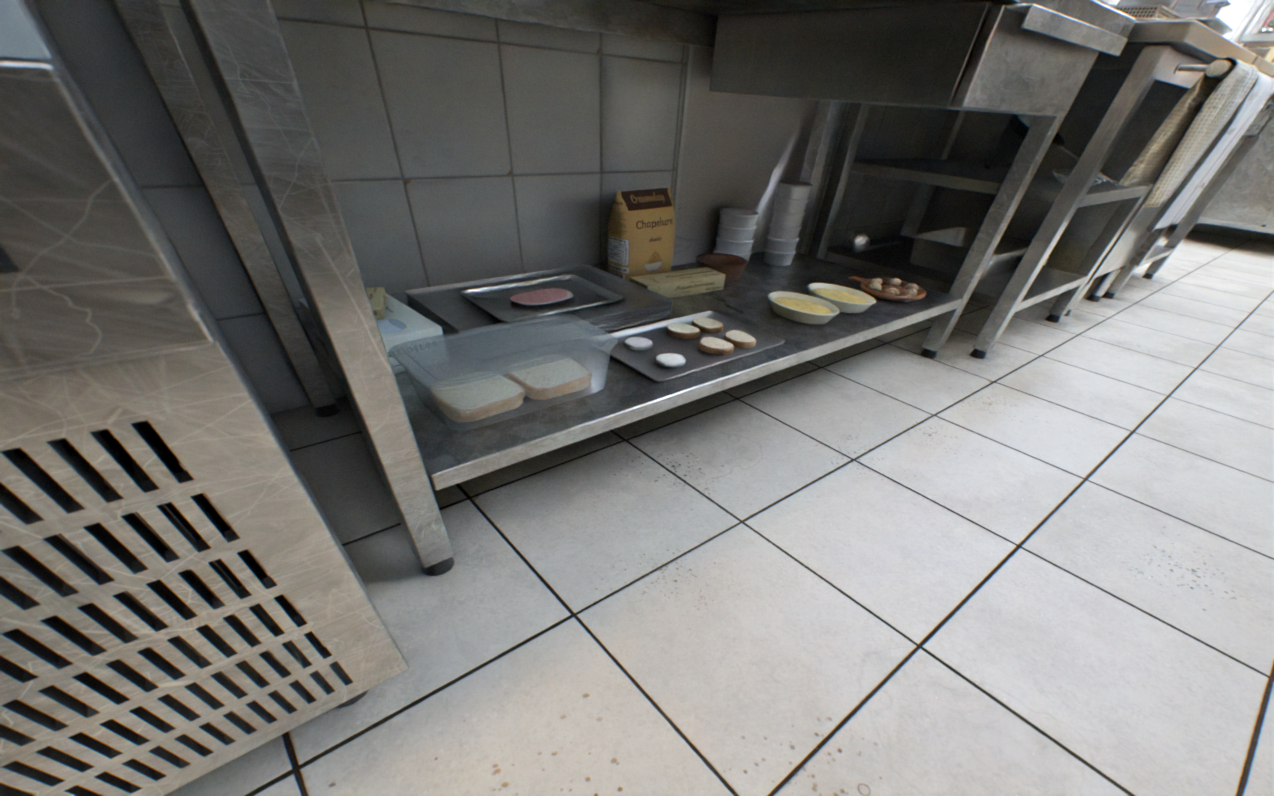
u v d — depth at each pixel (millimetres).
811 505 895
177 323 204
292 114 353
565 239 1200
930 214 2003
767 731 571
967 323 1721
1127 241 1715
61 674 297
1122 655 681
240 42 320
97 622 293
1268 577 818
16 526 244
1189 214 2186
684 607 702
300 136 362
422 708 569
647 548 788
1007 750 570
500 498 861
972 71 774
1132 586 784
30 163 159
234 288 874
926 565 794
